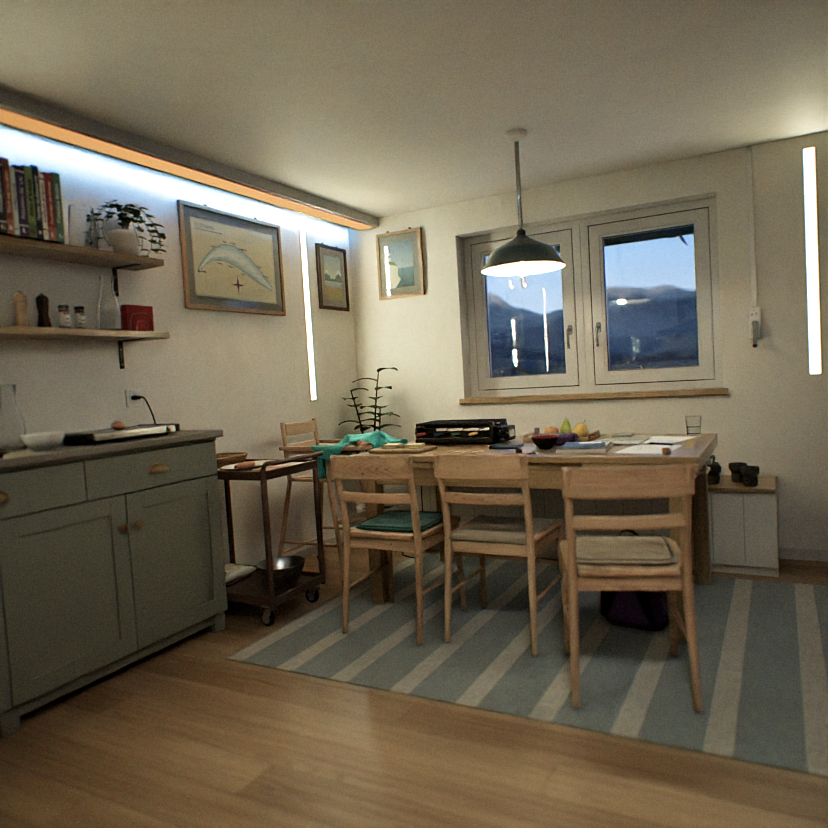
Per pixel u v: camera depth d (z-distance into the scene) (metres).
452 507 4.216
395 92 2.692
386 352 4.814
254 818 1.745
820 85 2.876
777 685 2.276
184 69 2.394
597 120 3.130
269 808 1.783
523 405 4.358
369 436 3.720
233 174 3.494
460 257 4.560
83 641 2.489
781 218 3.599
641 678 2.385
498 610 3.151
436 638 2.860
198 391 3.586
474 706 2.256
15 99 2.496
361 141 3.221
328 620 3.153
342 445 3.650
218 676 2.621
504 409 4.422
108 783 1.942
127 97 2.593
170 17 2.057
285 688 2.483
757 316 3.642
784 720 2.055
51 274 2.877
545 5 2.115
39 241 2.625
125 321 3.075
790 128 3.400
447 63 2.469
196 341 3.584
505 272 3.441
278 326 4.177
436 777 1.877
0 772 2.033
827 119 3.301
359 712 2.270
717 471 3.529
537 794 1.775
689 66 2.615
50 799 1.881
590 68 2.580
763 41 2.444
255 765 1.989
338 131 3.075
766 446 3.712
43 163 2.859
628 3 2.132
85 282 3.017
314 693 2.429
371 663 2.646
